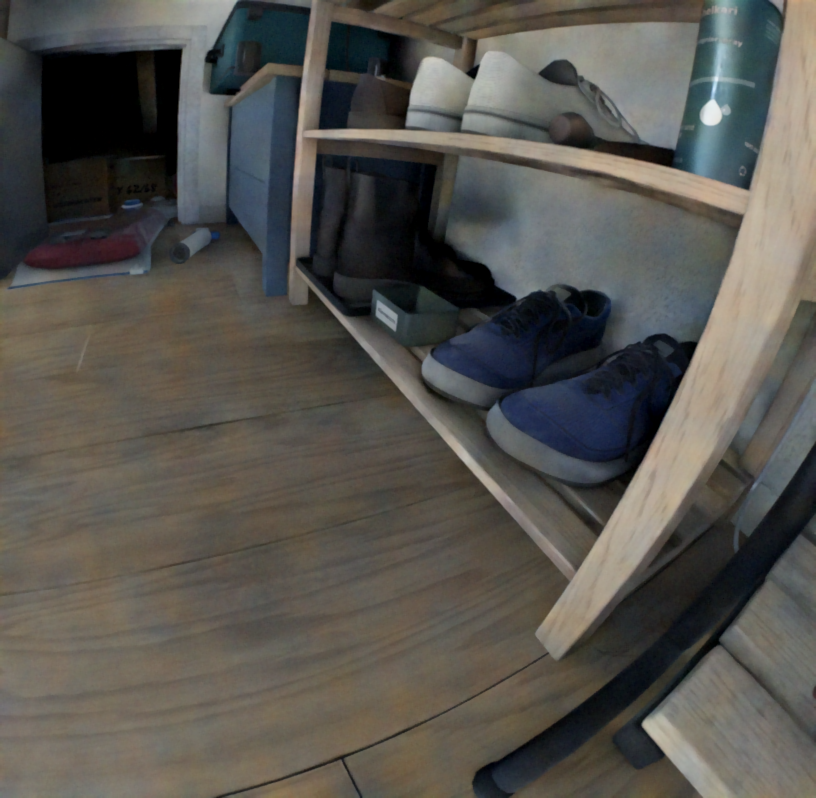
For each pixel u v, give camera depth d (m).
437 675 0.275
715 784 0.089
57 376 0.505
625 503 0.224
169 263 0.986
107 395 0.490
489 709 0.255
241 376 0.578
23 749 0.149
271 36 0.673
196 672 0.243
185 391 0.527
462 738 0.235
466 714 0.250
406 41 0.894
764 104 0.162
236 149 1.140
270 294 0.845
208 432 0.466
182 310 0.744
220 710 0.225
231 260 1.047
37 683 0.192
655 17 0.366
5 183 0.743
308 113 0.632
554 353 0.459
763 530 0.197
